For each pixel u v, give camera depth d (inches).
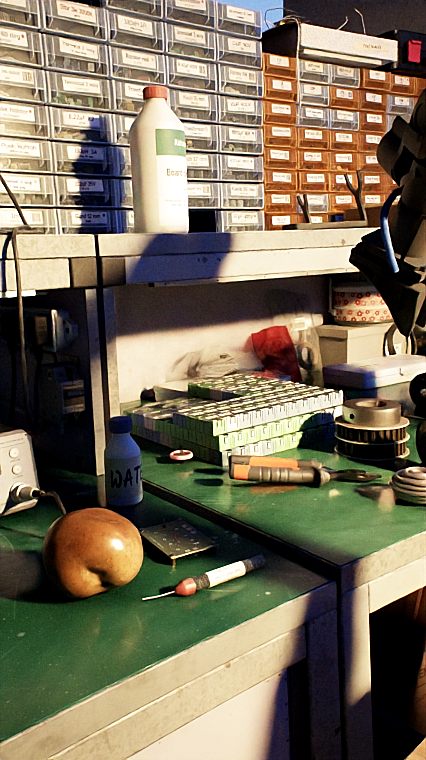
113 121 45.35
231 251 43.09
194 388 47.69
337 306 65.93
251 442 38.36
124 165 45.97
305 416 40.85
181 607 23.40
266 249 43.56
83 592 23.58
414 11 75.13
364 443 37.25
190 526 29.19
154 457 39.31
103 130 44.88
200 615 22.85
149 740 20.50
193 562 26.68
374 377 55.94
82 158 44.18
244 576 25.39
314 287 66.68
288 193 59.43
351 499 31.59
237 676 22.43
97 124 44.61
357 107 59.42
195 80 51.87
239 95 51.54
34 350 37.91
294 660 24.01
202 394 47.12
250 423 38.62
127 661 20.55
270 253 43.83
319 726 25.00
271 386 45.57
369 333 64.24
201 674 21.44
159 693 20.51
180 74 52.35
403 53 61.17
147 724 20.40
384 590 26.75
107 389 37.70
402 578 27.38
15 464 32.08
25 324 40.23
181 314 57.37
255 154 53.20
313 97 62.19
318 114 56.64
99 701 19.27
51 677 20.02
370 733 26.80
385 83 60.90
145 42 48.78
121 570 23.55
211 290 59.06
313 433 40.88
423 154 28.81
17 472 32.01
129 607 23.56
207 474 35.87
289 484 33.86
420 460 36.97
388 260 31.44
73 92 48.08
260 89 52.63
